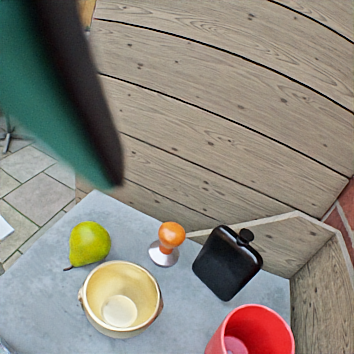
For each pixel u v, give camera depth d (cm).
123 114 48.4
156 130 48.0
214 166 47.9
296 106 36.9
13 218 123.4
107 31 40.0
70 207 150.0
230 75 38.1
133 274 30.0
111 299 29.4
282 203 47.2
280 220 36.5
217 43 35.9
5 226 44.1
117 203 47.3
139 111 47.0
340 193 42.3
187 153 48.4
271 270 42.7
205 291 36.1
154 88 43.5
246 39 34.1
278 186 45.4
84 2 516.9
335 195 42.0
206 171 49.1
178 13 34.9
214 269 34.0
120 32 39.5
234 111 41.1
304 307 32.5
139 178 55.6
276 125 39.8
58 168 179.3
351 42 28.3
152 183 55.1
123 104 47.3
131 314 28.5
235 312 24.5
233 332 28.9
